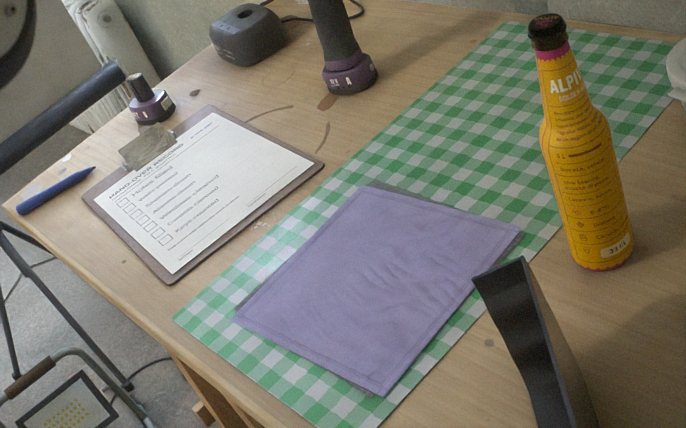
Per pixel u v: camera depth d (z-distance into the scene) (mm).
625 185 750
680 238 676
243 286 851
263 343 771
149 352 2093
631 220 714
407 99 1013
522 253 734
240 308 823
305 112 1085
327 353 728
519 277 599
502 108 917
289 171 980
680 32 963
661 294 639
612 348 619
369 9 1259
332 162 968
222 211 969
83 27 2151
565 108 595
